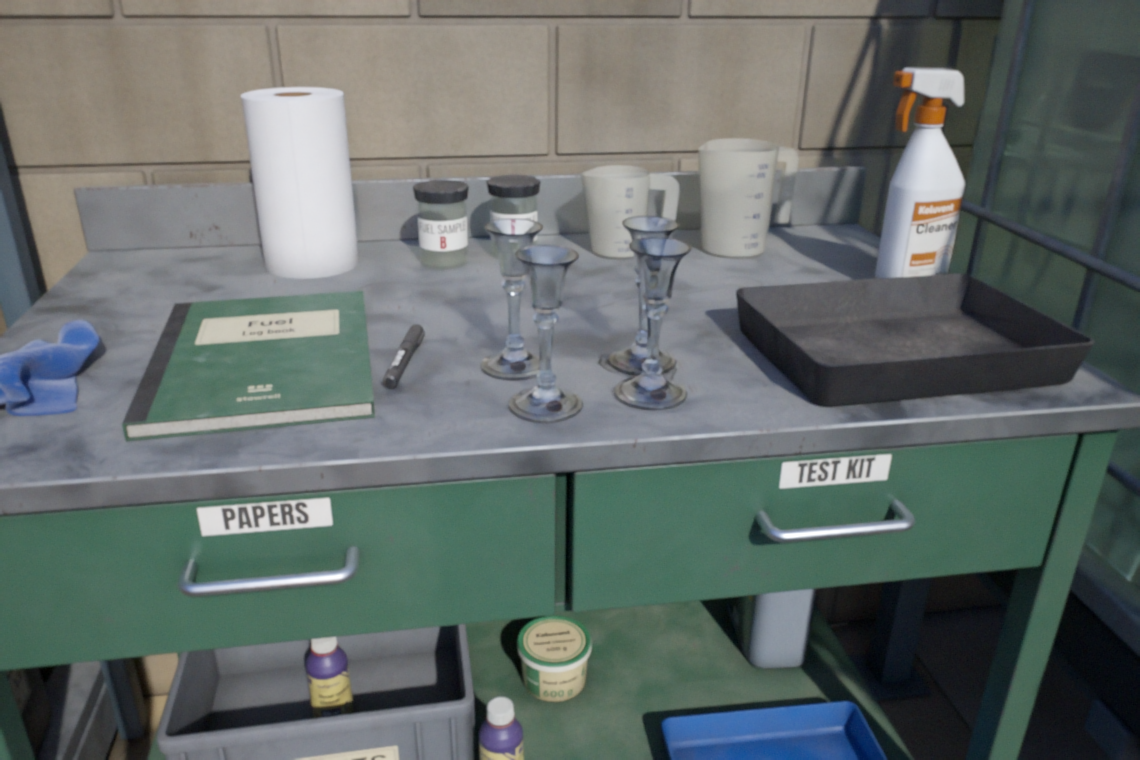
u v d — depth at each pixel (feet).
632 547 2.845
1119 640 3.597
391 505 2.636
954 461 2.909
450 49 4.324
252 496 2.555
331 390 2.784
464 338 3.321
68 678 5.075
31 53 4.043
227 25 4.132
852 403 2.845
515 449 2.597
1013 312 3.293
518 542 2.766
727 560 2.930
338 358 3.002
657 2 4.387
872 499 2.920
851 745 4.417
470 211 4.429
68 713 4.843
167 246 4.264
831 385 2.780
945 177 3.582
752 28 4.512
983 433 2.846
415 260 4.149
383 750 3.943
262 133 3.658
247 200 4.235
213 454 2.541
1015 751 3.647
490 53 4.361
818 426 2.738
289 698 4.620
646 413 2.796
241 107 4.281
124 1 4.018
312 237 3.837
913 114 4.840
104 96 4.165
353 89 4.329
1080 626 3.806
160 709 5.558
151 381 2.828
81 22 4.040
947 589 6.382
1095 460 3.056
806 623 4.782
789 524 2.908
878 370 2.786
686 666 4.914
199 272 3.962
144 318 3.465
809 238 4.540
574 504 2.743
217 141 4.328
